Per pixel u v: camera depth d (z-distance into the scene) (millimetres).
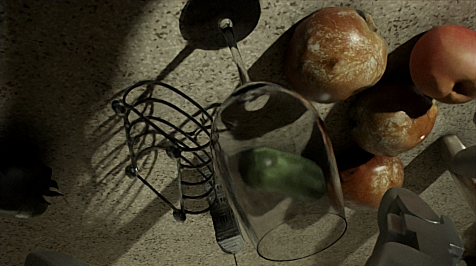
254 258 840
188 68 486
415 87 562
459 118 668
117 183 596
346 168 650
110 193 607
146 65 470
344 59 448
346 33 445
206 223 715
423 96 557
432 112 566
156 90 497
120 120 517
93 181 582
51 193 521
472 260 1100
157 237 712
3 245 636
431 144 701
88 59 449
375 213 822
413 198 231
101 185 591
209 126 508
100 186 592
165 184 620
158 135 549
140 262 755
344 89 466
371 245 917
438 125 668
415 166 736
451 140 676
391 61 549
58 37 424
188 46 465
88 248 690
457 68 479
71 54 440
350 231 851
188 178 622
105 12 417
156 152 570
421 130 562
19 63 434
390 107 546
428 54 493
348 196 654
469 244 1035
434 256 169
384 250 161
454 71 481
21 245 645
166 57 469
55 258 161
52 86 462
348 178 648
